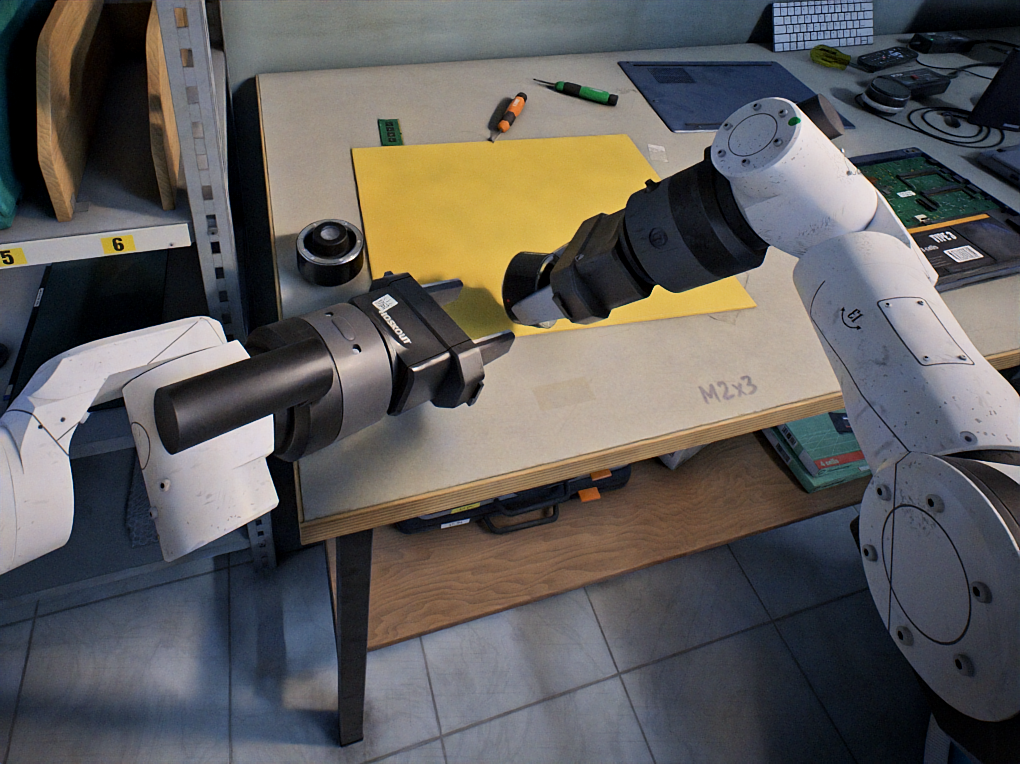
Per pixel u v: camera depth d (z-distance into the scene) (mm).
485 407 576
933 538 229
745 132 439
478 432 555
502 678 1015
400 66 1092
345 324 438
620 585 1136
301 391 371
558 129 966
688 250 472
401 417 562
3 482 292
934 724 959
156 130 630
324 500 498
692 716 995
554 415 574
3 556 289
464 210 793
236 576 1102
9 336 927
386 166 855
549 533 975
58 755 908
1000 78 1026
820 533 1236
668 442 570
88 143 738
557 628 1075
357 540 592
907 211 839
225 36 999
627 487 1043
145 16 913
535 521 970
